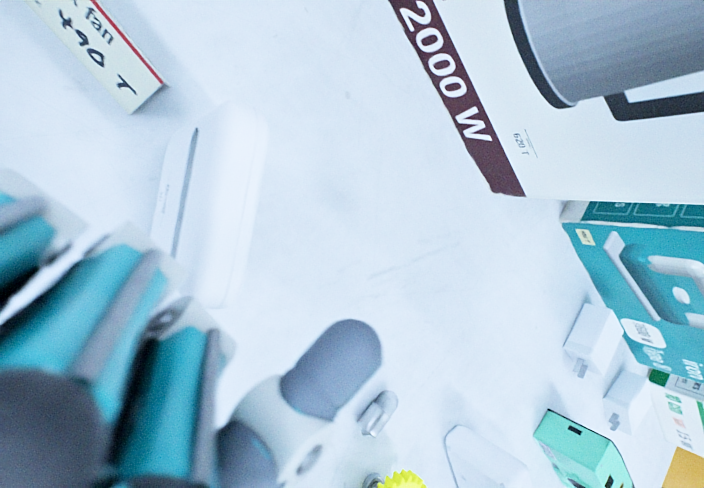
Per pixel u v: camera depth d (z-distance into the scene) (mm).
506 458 281
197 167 119
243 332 214
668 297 368
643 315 417
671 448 639
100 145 169
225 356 58
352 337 58
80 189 167
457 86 254
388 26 244
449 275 299
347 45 229
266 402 54
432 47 244
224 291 109
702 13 150
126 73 153
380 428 256
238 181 106
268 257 217
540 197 279
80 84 163
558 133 230
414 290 280
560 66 200
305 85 218
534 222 353
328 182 233
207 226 105
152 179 181
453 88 257
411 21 240
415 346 287
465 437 307
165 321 55
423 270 283
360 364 57
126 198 177
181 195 133
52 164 161
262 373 223
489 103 247
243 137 106
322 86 223
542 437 385
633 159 212
